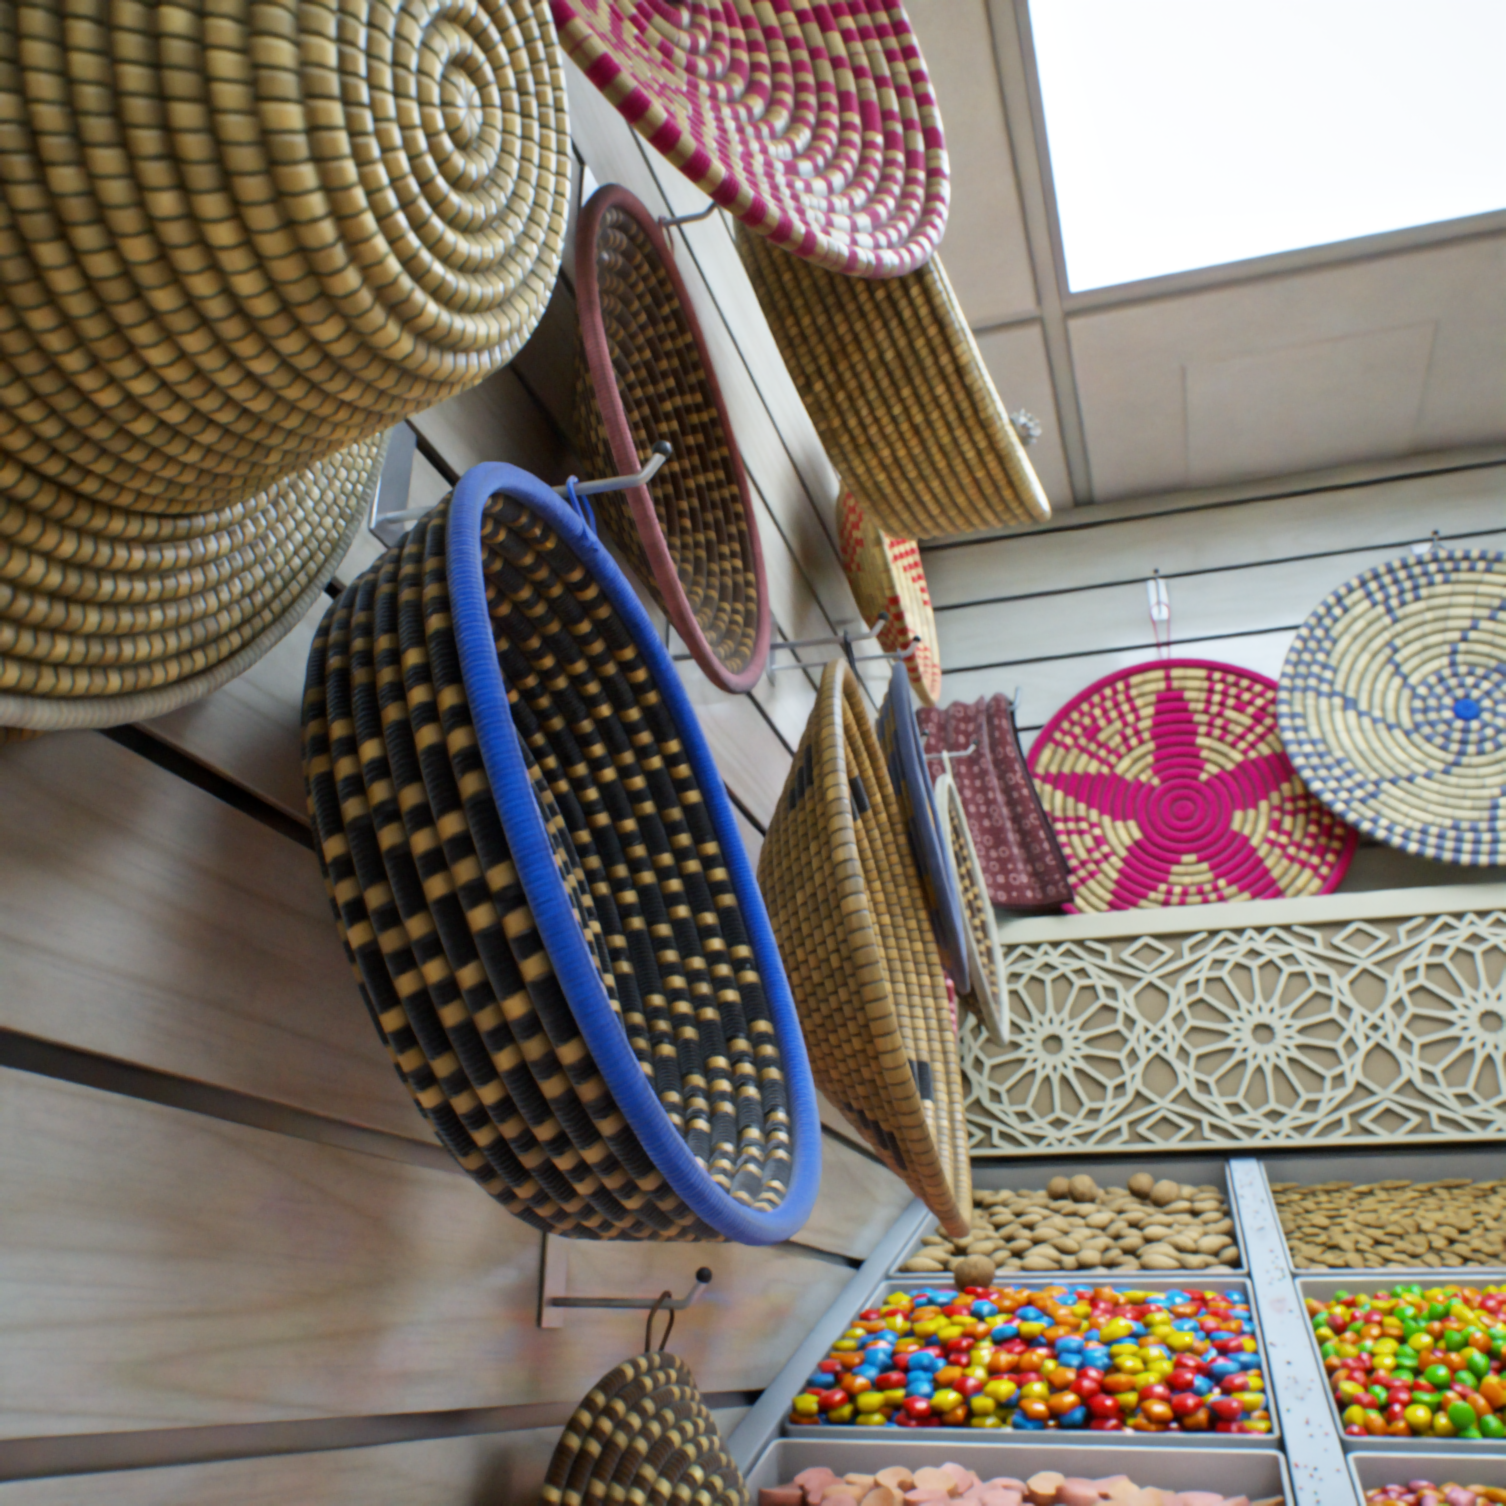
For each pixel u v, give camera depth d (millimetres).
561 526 574
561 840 648
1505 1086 1588
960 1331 1029
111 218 277
